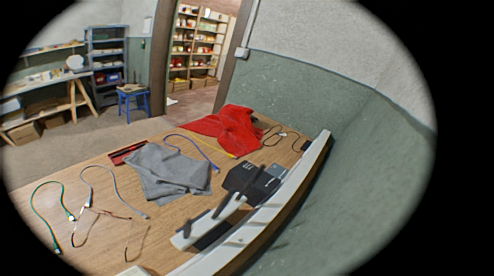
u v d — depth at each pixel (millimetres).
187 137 701
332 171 434
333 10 454
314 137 867
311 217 283
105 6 1292
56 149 1284
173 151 611
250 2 664
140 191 440
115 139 1604
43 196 319
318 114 795
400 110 204
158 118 2082
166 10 1145
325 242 153
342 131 740
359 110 635
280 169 573
